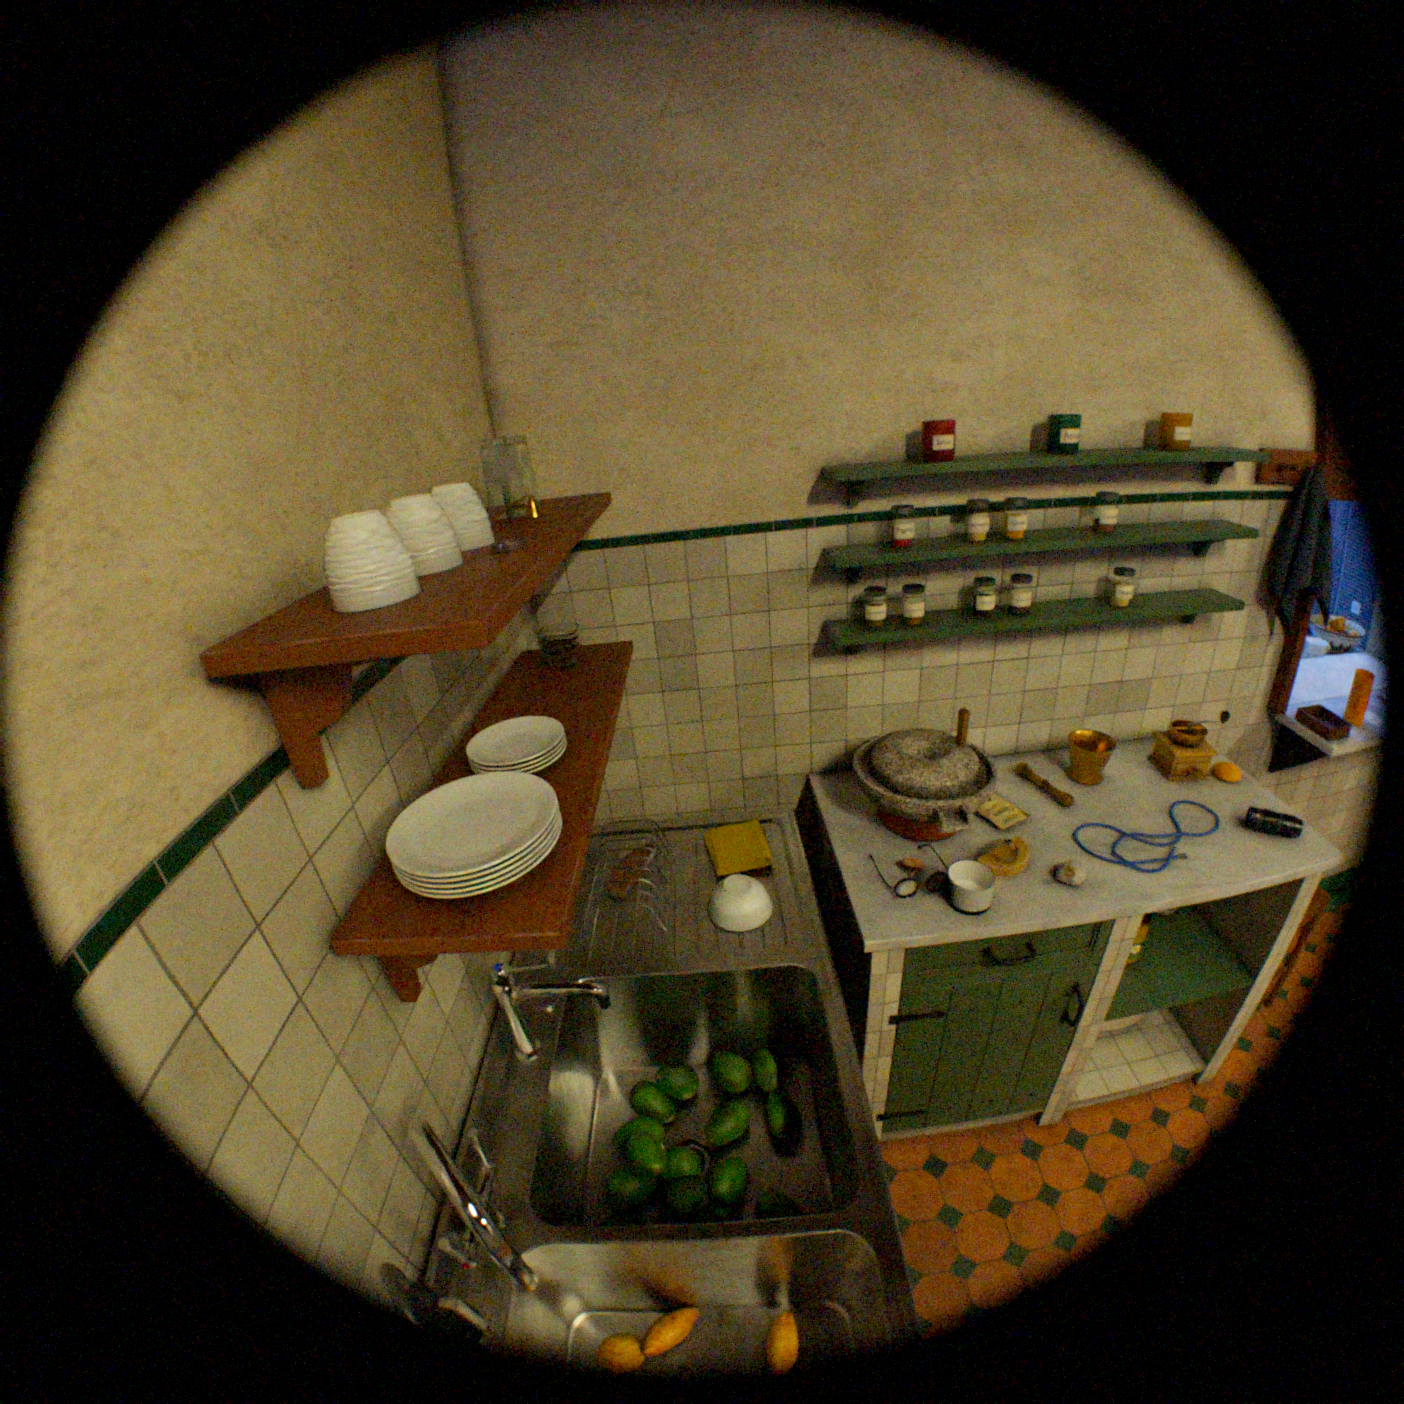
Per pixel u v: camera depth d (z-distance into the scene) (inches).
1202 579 59.19
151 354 17.00
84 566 14.77
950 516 56.89
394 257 35.12
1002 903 47.91
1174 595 58.28
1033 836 54.71
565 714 41.65
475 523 29.98
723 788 69.30
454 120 43.16
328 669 21.42
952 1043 53.31
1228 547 57.72
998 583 59.56
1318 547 53.76
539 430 53.77
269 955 20.81
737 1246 28.83
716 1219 36.09
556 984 37.58
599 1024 47.60
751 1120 44.56
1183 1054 60.60
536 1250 28.79
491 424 52.97
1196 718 66.04
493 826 27.97
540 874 26.83
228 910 19.16
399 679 33.28
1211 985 53.20
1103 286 48.28
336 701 21.94
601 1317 32.41
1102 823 54.48
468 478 46.54
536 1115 35.89
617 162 45.02
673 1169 39.54
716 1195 37.75
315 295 26.74
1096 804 57.58
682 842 60.02
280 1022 20.72
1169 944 58.90
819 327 50.39
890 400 52.81
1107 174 44.07
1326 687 67.77
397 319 35.53
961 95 42.18
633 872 55.91
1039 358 51.06
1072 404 52.61
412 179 37.52
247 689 21.58
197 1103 15.87
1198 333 49.40
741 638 61.85
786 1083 45.98
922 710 65.32
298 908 22.87
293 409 25.17
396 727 32.47
